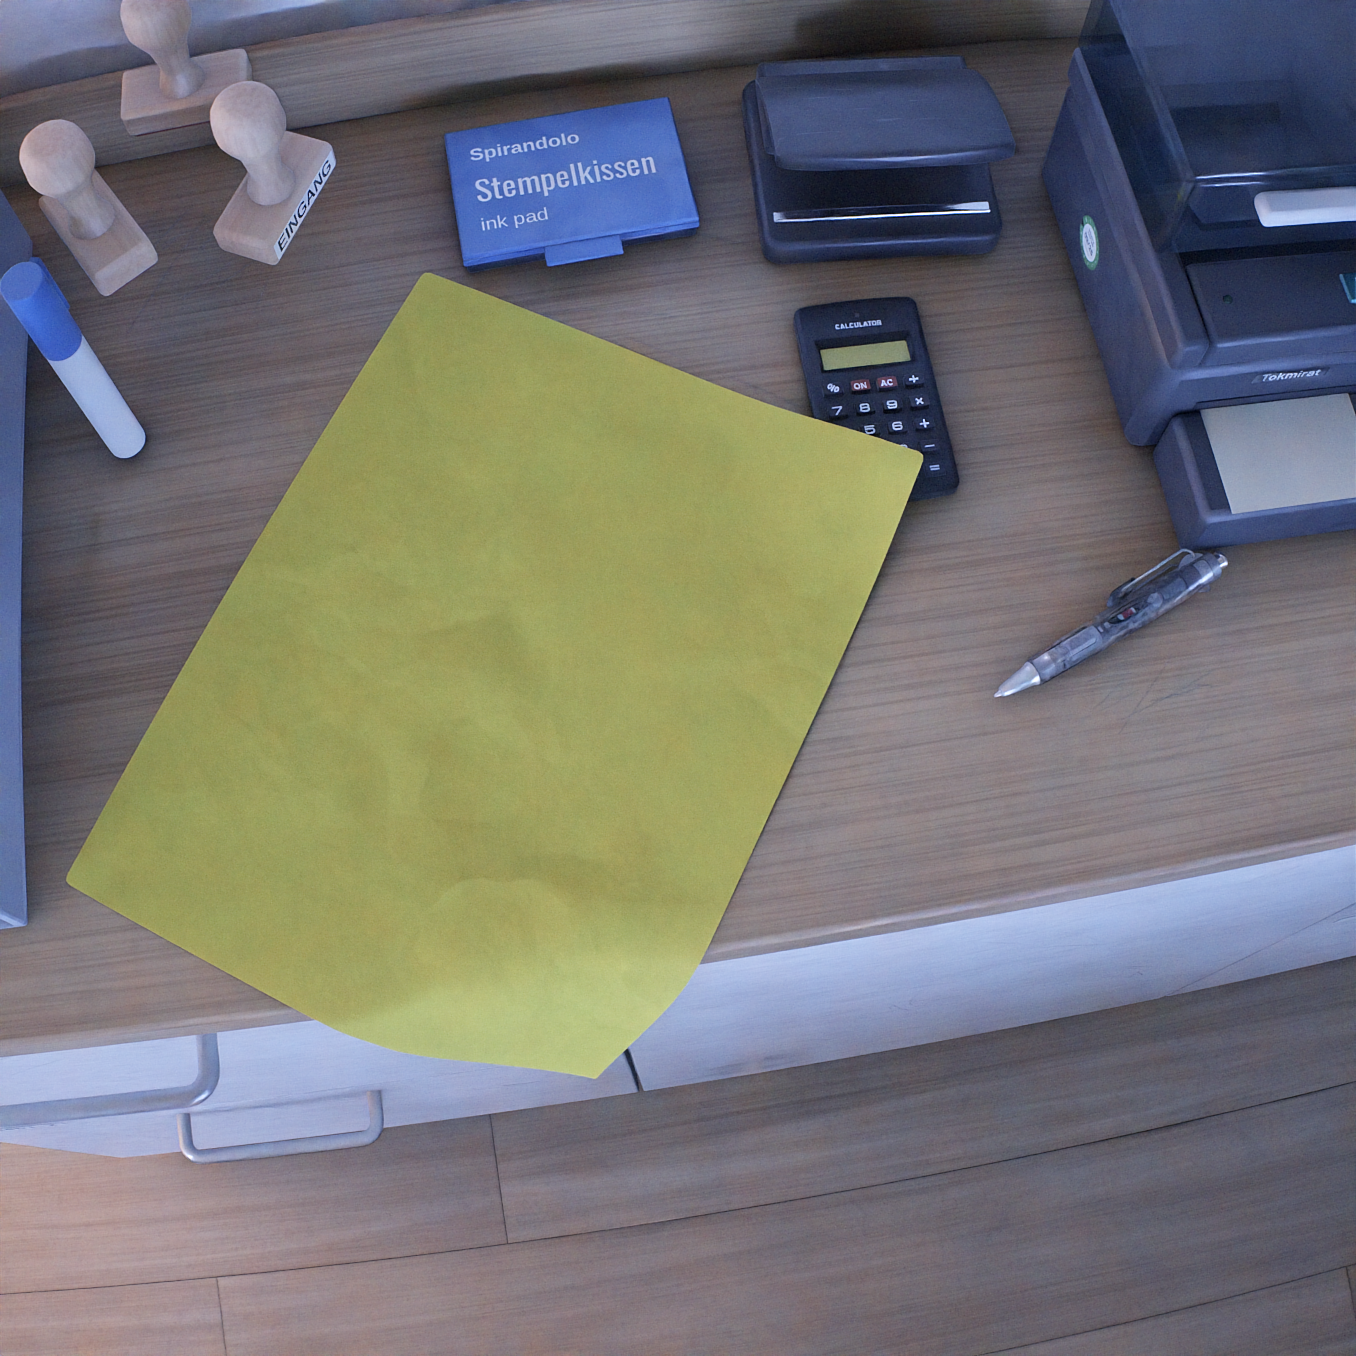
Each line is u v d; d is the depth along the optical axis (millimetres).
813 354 683
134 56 702
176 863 615
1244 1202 1412
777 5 711
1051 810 622
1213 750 630
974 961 870
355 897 611
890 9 724
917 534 663
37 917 608
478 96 741
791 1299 1389
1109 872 613
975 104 662
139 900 610
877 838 619
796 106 663
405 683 641
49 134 573
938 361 692
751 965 736
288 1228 1411
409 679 641
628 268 709
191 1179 1425
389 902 610
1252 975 1371
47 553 663
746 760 628
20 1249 1399
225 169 732
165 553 662
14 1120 648
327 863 615
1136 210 609
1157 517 666
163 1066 786
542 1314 1385
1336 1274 1385
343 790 625
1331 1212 1406
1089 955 949
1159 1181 1421
